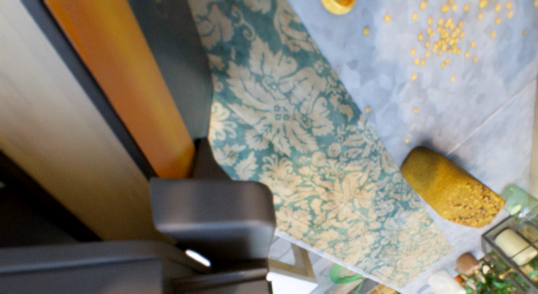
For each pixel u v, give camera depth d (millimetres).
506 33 323
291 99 267
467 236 739
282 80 251
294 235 418
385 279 702
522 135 498
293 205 371
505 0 292
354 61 269
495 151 497
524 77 391
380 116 329
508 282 911
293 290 469
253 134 276
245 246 64
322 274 2024
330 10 226
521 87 403
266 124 274
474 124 417
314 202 385
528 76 393
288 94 263
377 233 521
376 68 284
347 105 299
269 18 215
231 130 264
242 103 251
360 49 263
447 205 328
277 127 282
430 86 330
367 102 308
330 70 264
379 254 587
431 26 277
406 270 721
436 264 791
